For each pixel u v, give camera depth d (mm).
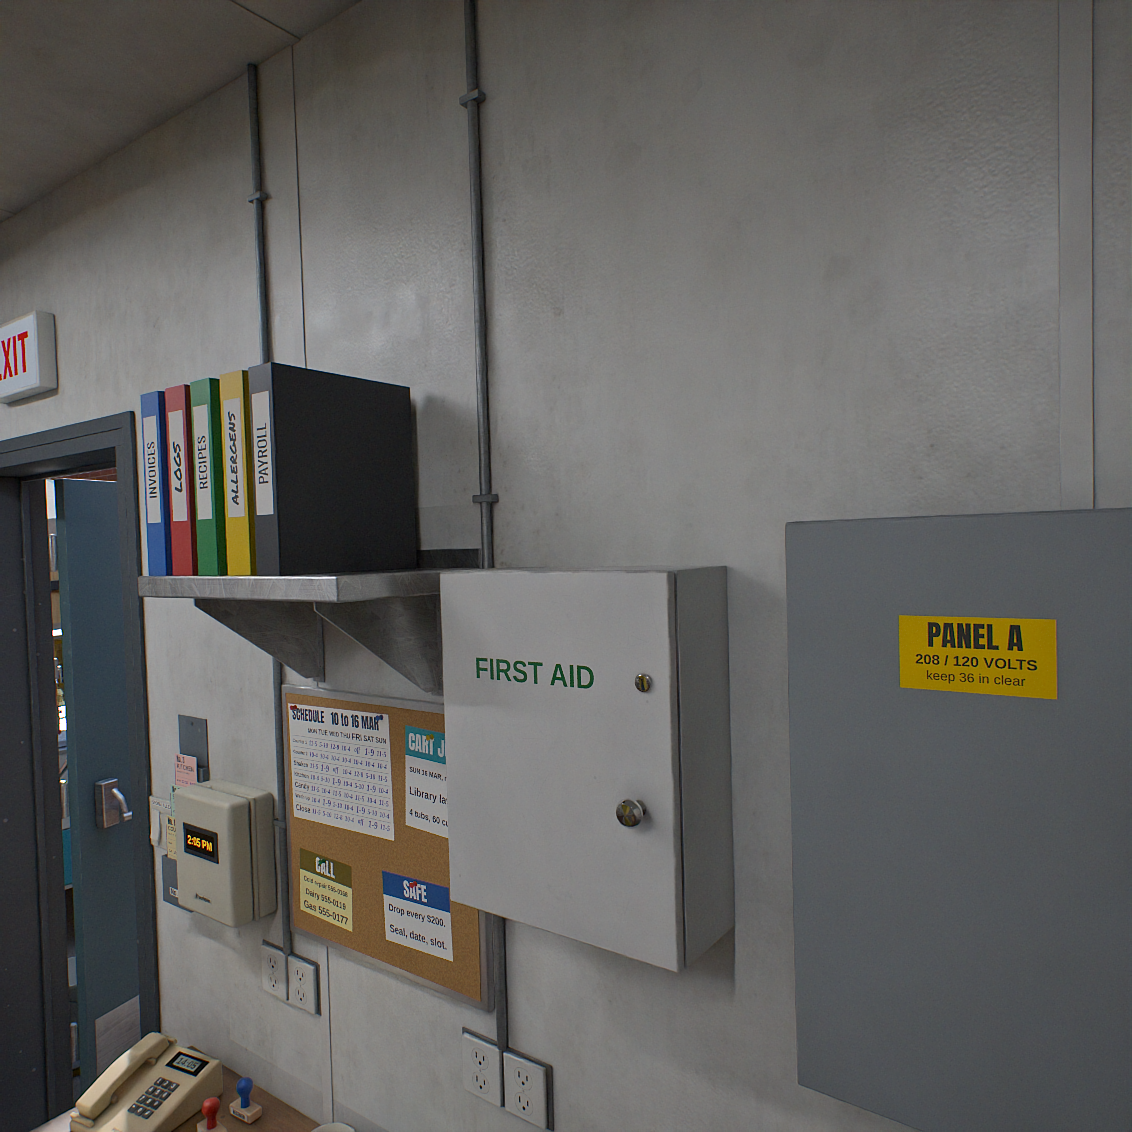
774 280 1003
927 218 899
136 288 1888
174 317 1799
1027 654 743
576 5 1154
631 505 1135
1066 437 829
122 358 1939
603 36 1130
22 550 2629
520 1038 1297
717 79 1036
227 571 1262
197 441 1266
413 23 1340
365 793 1466
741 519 1041
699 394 1068
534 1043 1280
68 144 1872
